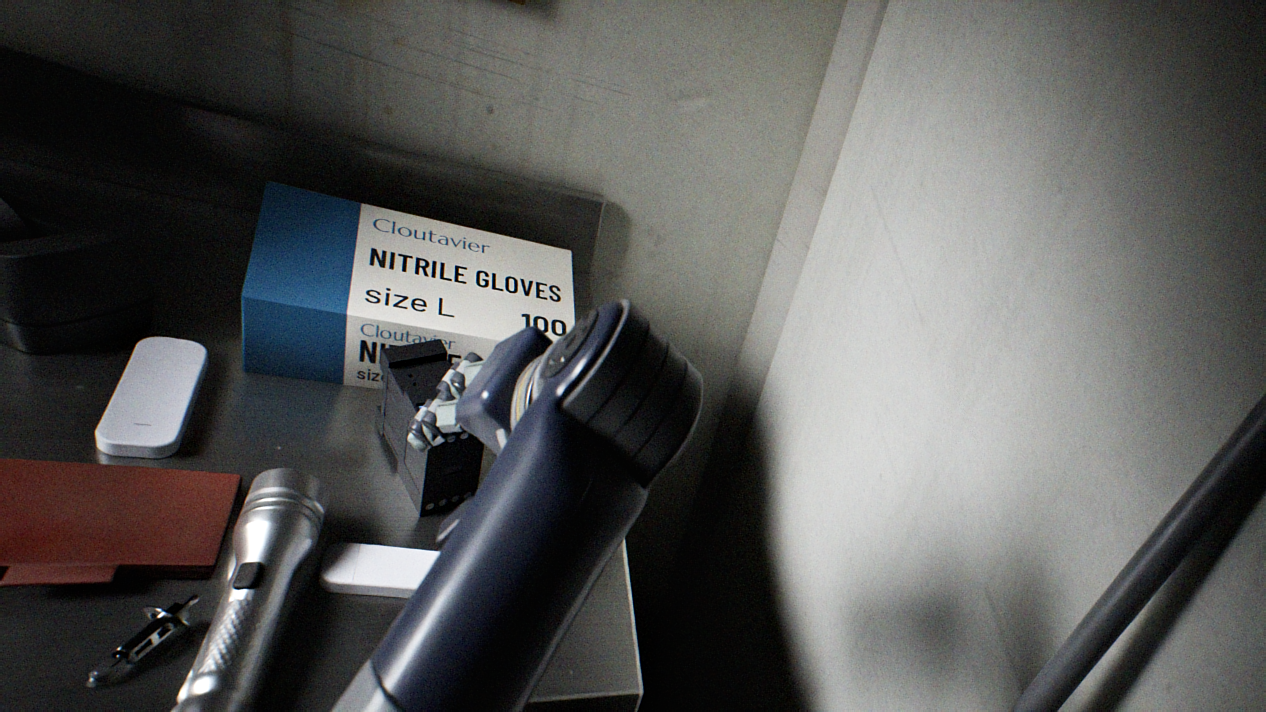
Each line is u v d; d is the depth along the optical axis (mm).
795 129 1061
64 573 652
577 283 1035
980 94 824
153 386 745
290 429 781
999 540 767
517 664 450
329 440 790
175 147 843
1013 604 747
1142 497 631
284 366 800
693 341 1184
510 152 957
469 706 433
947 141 868
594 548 478
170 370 757
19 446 703
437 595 440
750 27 972
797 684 1093
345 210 853
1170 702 601
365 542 753
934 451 861
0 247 716
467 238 903
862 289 1002
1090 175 693
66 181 836
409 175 915
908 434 904
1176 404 609
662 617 1477
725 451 1299
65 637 646
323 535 741
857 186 1024
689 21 946
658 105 985
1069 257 709
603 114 969
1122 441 650
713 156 1043
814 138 1069
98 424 727
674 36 949
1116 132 672
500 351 583
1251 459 530
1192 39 615
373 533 760
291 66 847
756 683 1200
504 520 454
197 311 809
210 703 620
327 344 800
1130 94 661
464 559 447
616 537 492
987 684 772
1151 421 627
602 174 1007
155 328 786
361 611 721
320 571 713
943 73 880
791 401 1152
